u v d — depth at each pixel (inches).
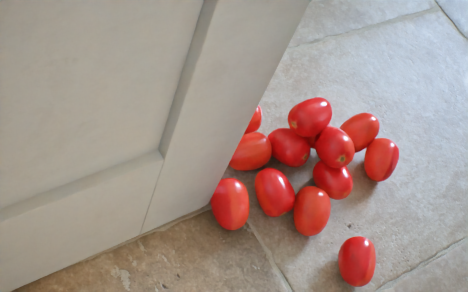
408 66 43.39
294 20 20.90
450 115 41.91
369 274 31.54
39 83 17.03
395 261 34.42
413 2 47.60
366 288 33.01
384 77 42.10
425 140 40.00
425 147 39.67
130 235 30.12
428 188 37.90
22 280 27.26
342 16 44.33
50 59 16.42
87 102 19.20
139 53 18.53
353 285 31.83
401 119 40.41
